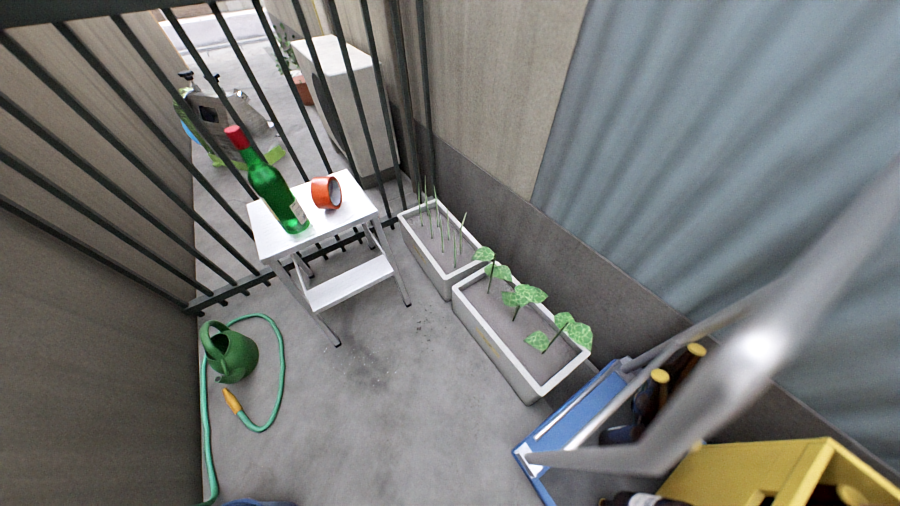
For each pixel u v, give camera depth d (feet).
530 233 3.055
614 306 2.480
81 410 2.004
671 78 1.437
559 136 2.182
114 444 2.093
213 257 4.544
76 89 3.824
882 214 0.646
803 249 1.309
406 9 3.153
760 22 1.119
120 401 2.292
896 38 0.904
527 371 2.678
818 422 1.557
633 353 2.544
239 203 5.469
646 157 1.711
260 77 10.642
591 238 2.374
